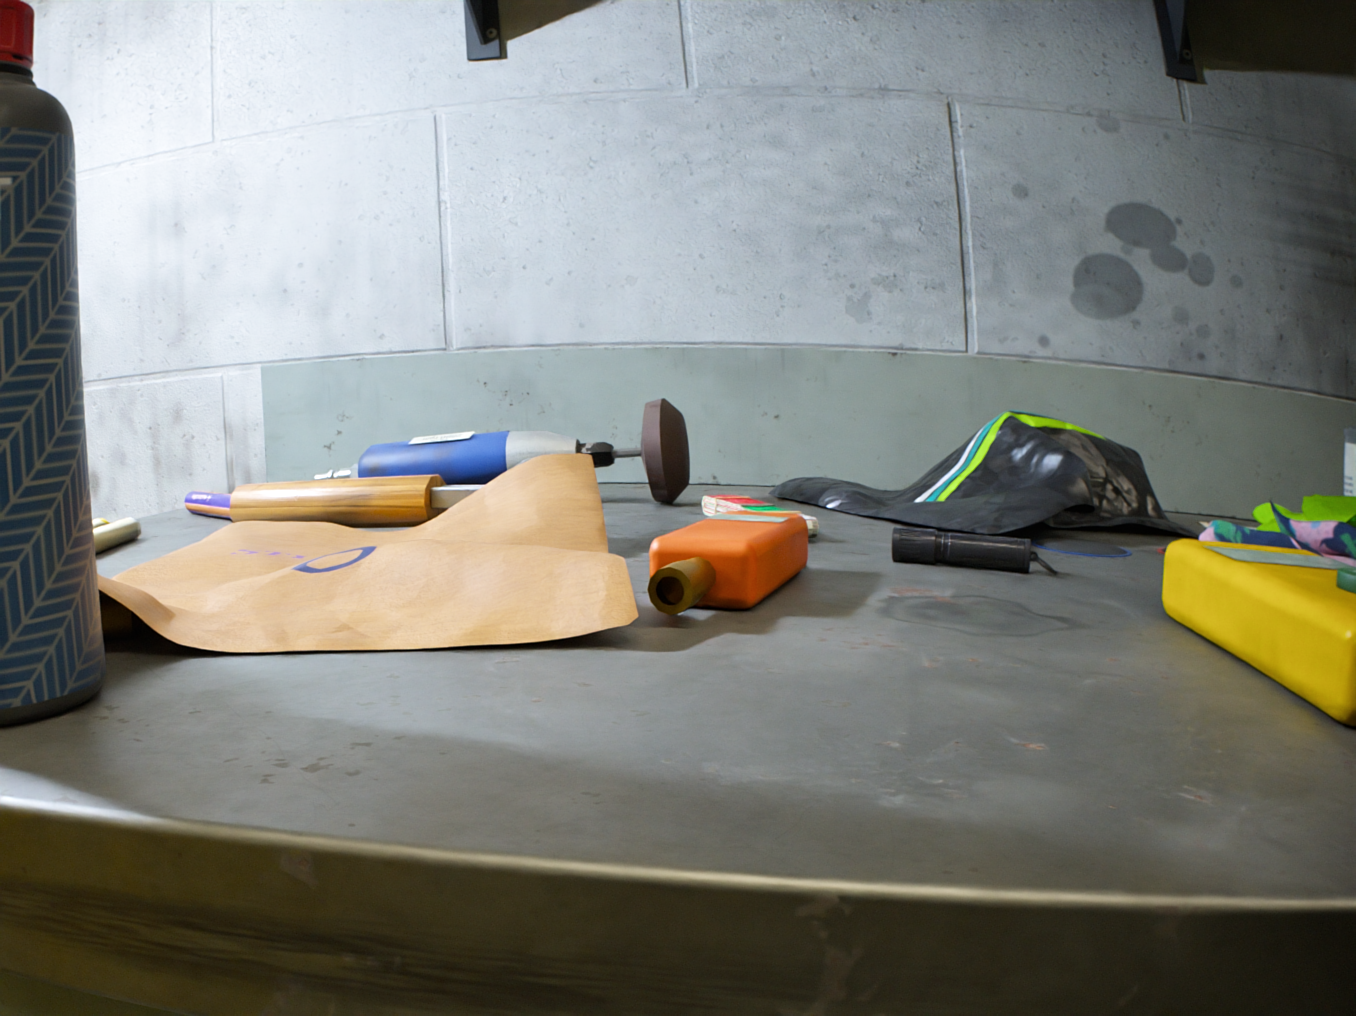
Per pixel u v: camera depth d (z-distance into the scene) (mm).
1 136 220
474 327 847
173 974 203
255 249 888
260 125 855
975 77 658
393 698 265
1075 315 685
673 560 351
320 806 198
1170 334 659
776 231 749
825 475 757
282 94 841
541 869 172
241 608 374
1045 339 699
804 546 408
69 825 202
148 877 198
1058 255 677
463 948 180
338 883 185
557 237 805
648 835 179
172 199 899
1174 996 141
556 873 171
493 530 481
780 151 729
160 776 218
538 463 512
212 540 505
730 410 769
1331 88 533
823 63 696
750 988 165
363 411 862
